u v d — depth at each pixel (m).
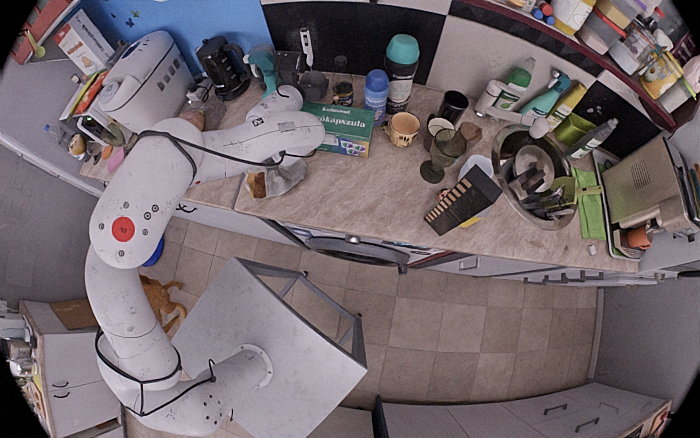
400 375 1.257
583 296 1.343
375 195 0.647
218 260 1.491
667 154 0.313
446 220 0.520
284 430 0.431
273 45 0.696
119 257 0.157
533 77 0.585
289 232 1.043
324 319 1.378
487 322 1.344
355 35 0.629
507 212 0.628
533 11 0.284
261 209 0.637
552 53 0.473
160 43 0.528
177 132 0.215
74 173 0.690
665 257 0.401
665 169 0.327
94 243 0.140
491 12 0.442
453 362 1.270
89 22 0.339
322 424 0.903
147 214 0.184
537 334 1.287
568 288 1.377
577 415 0.650
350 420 0.985
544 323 1.308
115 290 0.185
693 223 0.226
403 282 1.447
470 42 0.557
